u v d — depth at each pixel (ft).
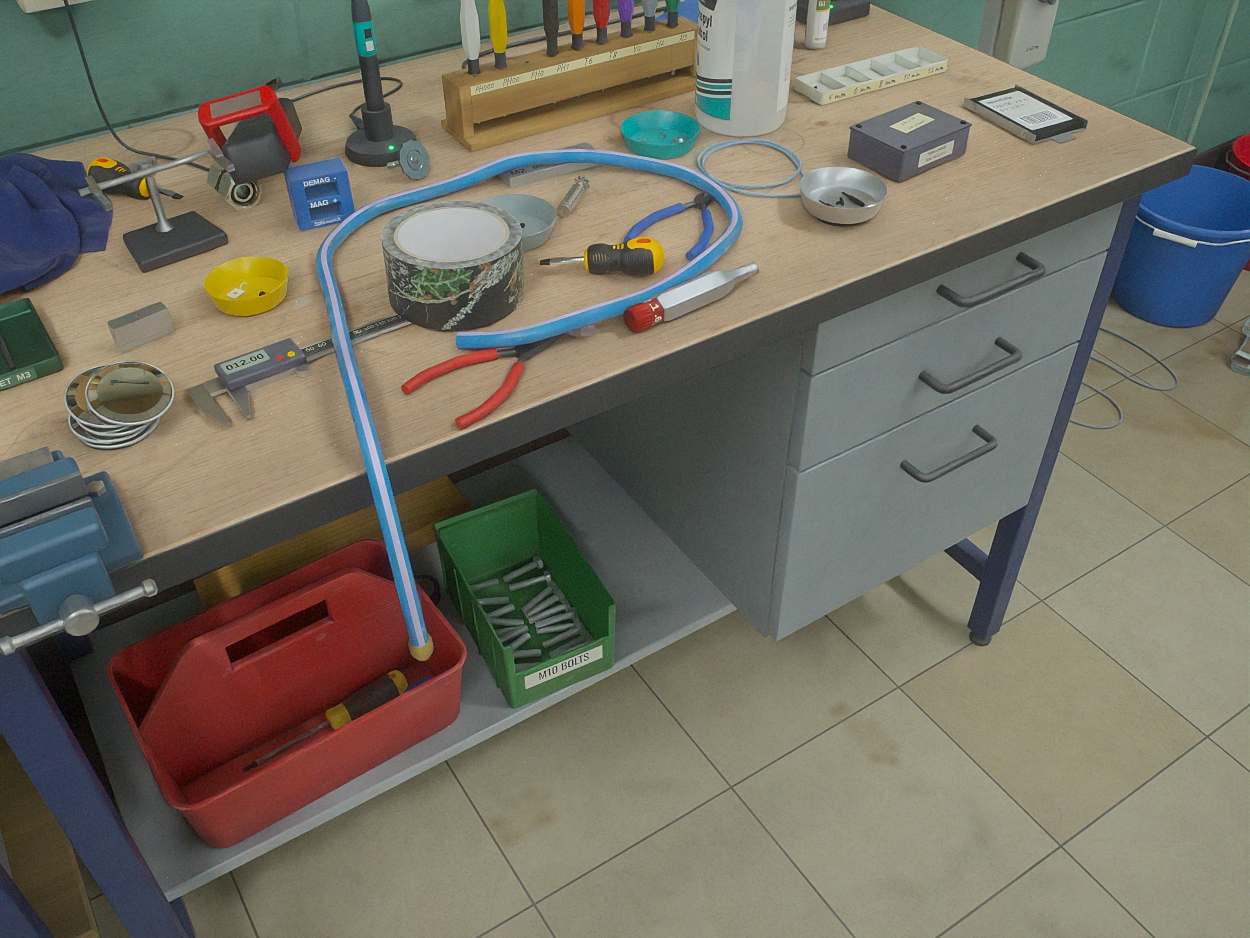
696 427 4.125
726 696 5.248
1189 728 5.095
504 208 3.353
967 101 3.923
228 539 2.398
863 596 5.711
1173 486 6.319
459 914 4.453
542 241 3.221
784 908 4.467
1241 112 7.982
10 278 2.978
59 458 2.319
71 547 2.071
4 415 2.667
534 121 3.803
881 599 5.695
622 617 4.929
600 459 4.999
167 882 3.998
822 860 4.622
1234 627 5.542
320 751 4.047
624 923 4.423
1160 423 6.739
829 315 3.115
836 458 3.730
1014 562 5.068
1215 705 5.190
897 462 3.964
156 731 4.045
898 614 5.620
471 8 3.501
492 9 3.551
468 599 4.590
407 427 2.627
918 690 5.268
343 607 4.278
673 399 4.198
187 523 2.389
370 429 2.508
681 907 4.472
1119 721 5.128
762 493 3.891
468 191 3.489
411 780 4.914
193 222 3.275
